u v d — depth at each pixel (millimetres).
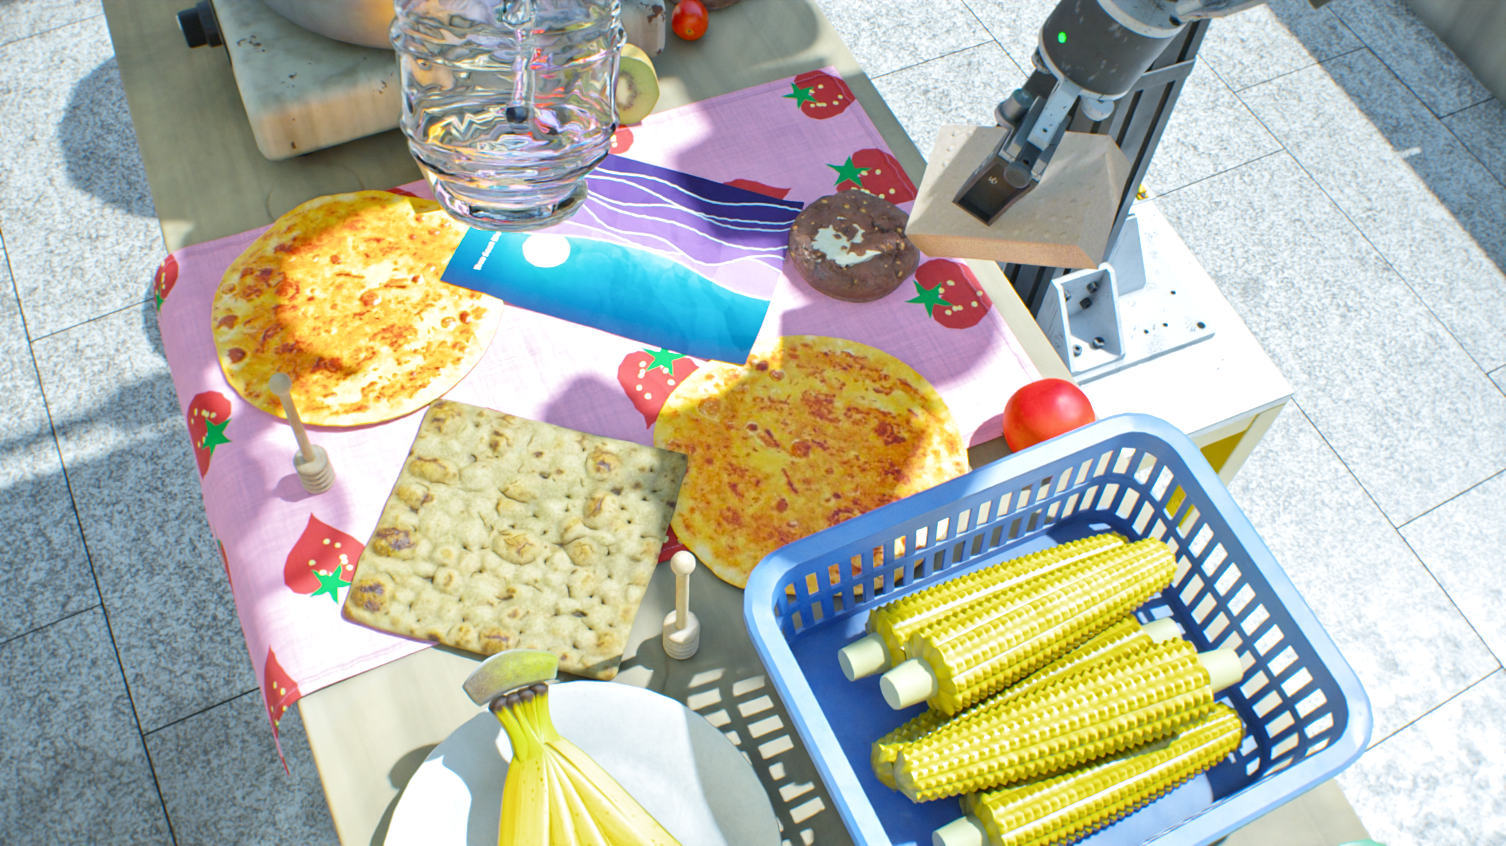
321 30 891
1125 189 1136
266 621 768
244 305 872
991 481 745
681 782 722
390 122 935
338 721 739
